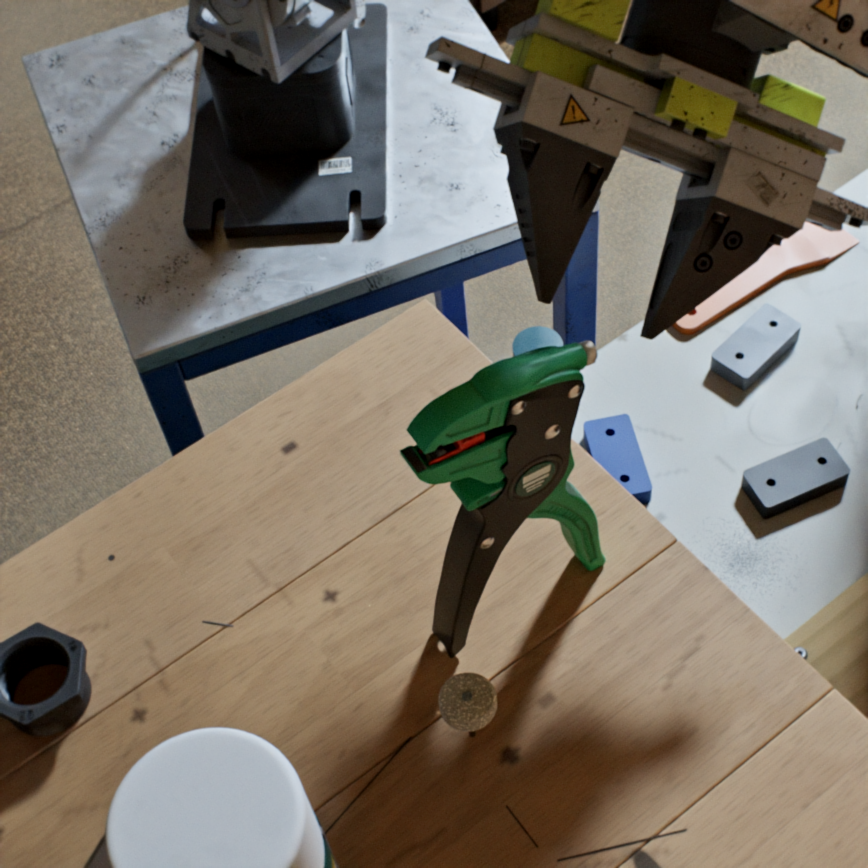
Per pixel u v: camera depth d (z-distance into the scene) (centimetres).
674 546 67.6
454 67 55.4
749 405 90.5
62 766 63.0
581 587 66.6
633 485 85.9
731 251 57.8
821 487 85.4
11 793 62.5
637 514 68.7
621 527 68.4
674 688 63.4
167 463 72.2
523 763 61.8
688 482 87.4
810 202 57.6
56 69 98.3
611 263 198.0
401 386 74.1
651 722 62.6
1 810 62.0
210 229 87.4
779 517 85.6
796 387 91.1
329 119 88.5
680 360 92.9
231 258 87.1
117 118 95.0
